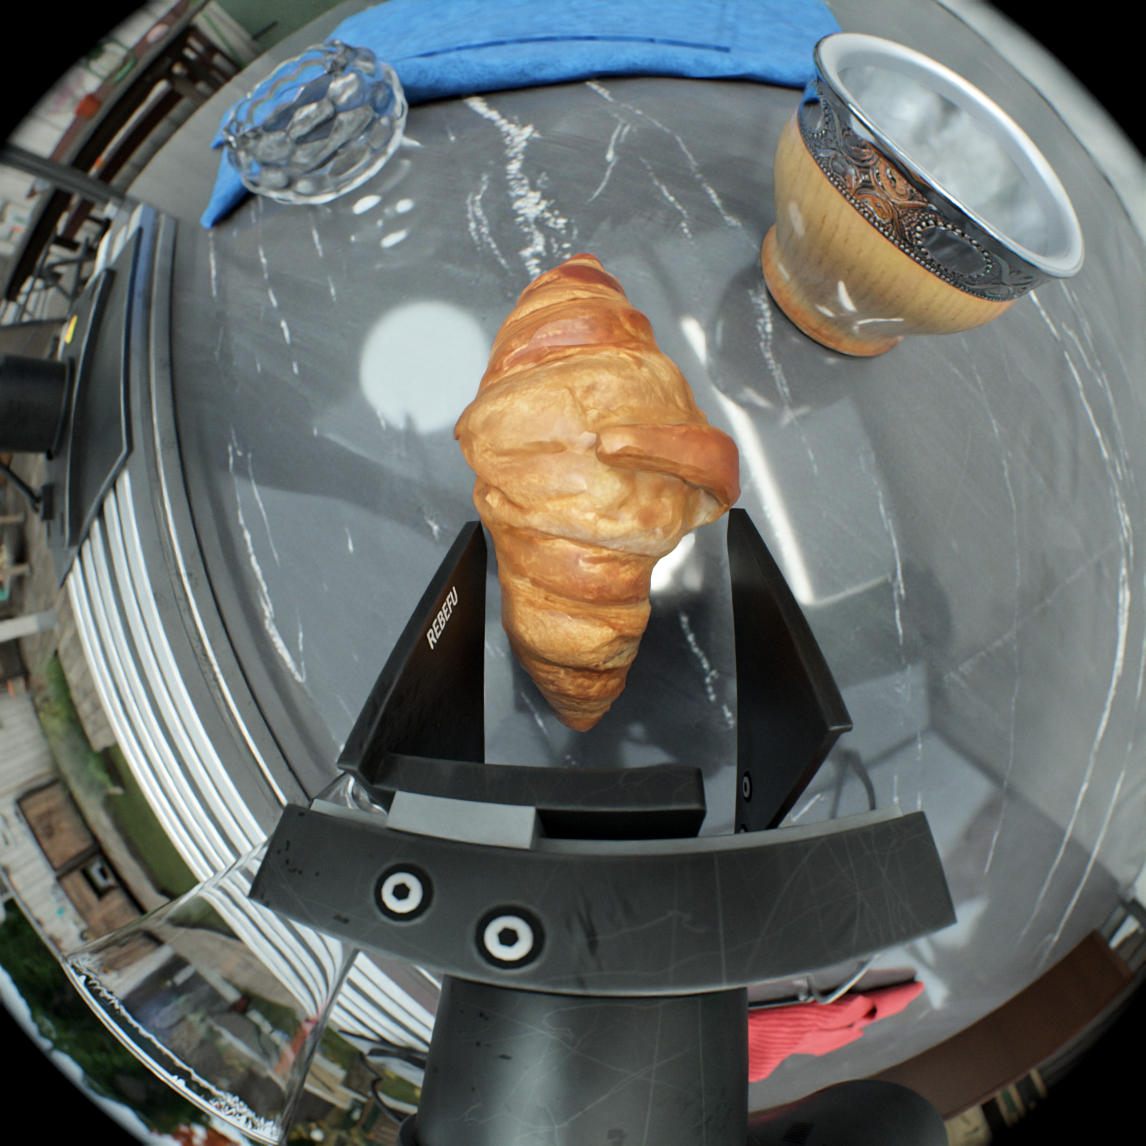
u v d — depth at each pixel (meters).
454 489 0.144
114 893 1.872
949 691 0.126
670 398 0.092
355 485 0.150
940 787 0.131
